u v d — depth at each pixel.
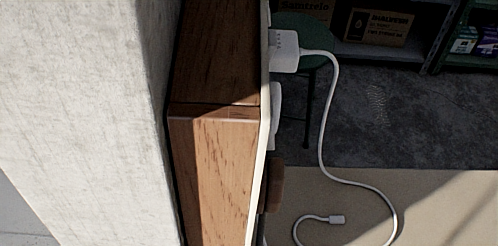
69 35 0.155
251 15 0.257
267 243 0.624
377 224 0.650
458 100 2.022
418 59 2.035
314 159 1.780
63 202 0.266
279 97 0.380
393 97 2.007
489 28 1.997
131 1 0.143
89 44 0.159
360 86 2.036
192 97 0.217
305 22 1.601
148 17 0.166
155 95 0.190
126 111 0.191
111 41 0.158
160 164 0.226
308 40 1.543
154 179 0.239
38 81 0.175
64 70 0.170
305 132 1.749
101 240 0.316
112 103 0.187
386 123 1.912
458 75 2.125
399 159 1.800
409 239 0.636
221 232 0.319
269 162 0.340
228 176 0.253
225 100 0.217
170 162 0.247
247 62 0.234
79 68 0.169
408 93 2.028
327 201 0.670
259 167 0.237
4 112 0.193
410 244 0.632
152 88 0.182
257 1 0.266
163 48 0.206
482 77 2.129
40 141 0.211
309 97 1.611
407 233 0.642
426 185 0.695
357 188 0.686
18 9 0.145
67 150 0.217
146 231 0.298
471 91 2.064
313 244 0.627
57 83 0.176
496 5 1.757
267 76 0.223
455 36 1.905
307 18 1.616
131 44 0.159
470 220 0.659
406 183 0.696
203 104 0.215
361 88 2.028
